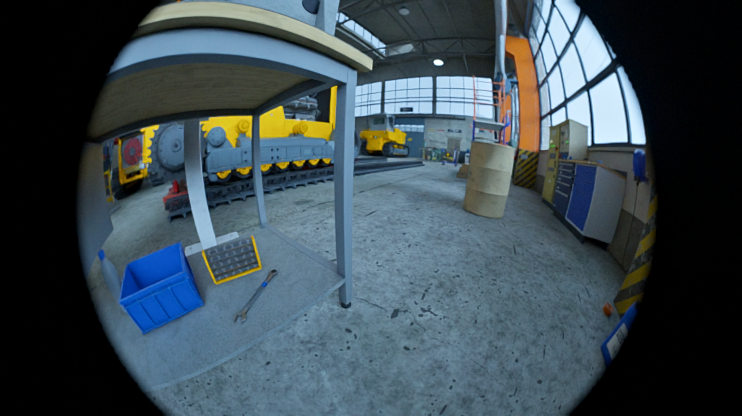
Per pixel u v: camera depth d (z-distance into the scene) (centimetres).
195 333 23.6
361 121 1858.5
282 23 17.7
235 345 26.4
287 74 40.1
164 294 22.0
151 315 15.6
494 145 144.7
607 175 55.7
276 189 248.5
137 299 12.5
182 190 160.7
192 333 23.0
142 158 222.1
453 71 1167.7
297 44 24.5
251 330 32.4
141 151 215.0
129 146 157.9
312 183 288.3
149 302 16.4
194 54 10.5
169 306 22.6
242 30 14.6
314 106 323.6
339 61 34.7
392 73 1493.5
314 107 322.7
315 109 327.8
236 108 64.7
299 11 26.0
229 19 10.4
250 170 200.9
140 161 216.9
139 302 12.8
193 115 47.2
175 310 24.2
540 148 364.1
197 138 61.2
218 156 156.7
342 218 51.5
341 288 61.5
